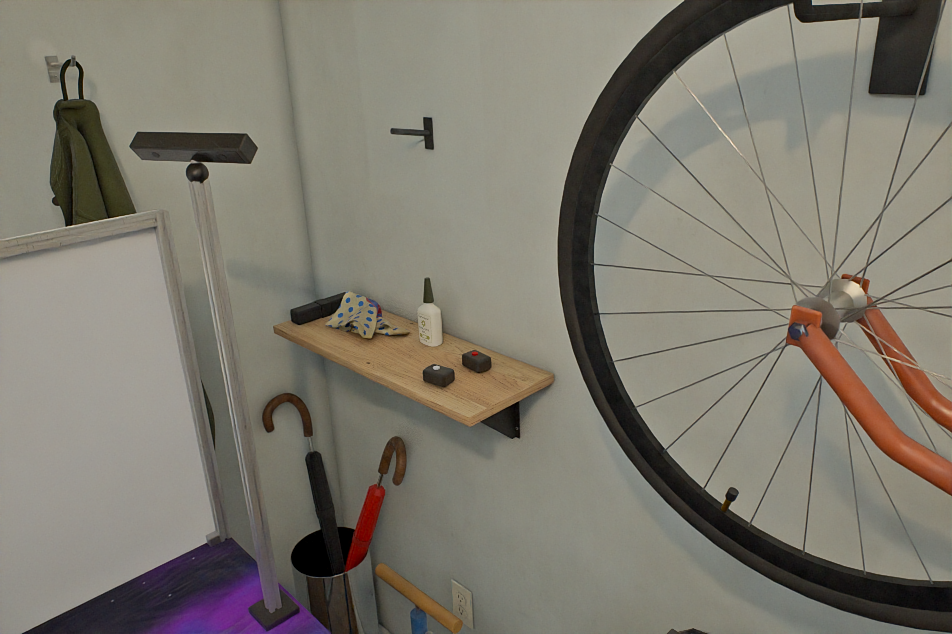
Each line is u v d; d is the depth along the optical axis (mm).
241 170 1703
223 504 1366
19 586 1172
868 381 979
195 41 1563
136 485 1263
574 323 974
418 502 1861
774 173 988
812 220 970
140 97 1513
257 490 1121
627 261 1198
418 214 1537
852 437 1016
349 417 1985
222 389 1802
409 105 1460
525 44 1217
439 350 1501
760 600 1204
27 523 1157
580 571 1498
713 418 1167
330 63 1600
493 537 1677
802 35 914
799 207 977
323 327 1638
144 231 1169
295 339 1602
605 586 1458
